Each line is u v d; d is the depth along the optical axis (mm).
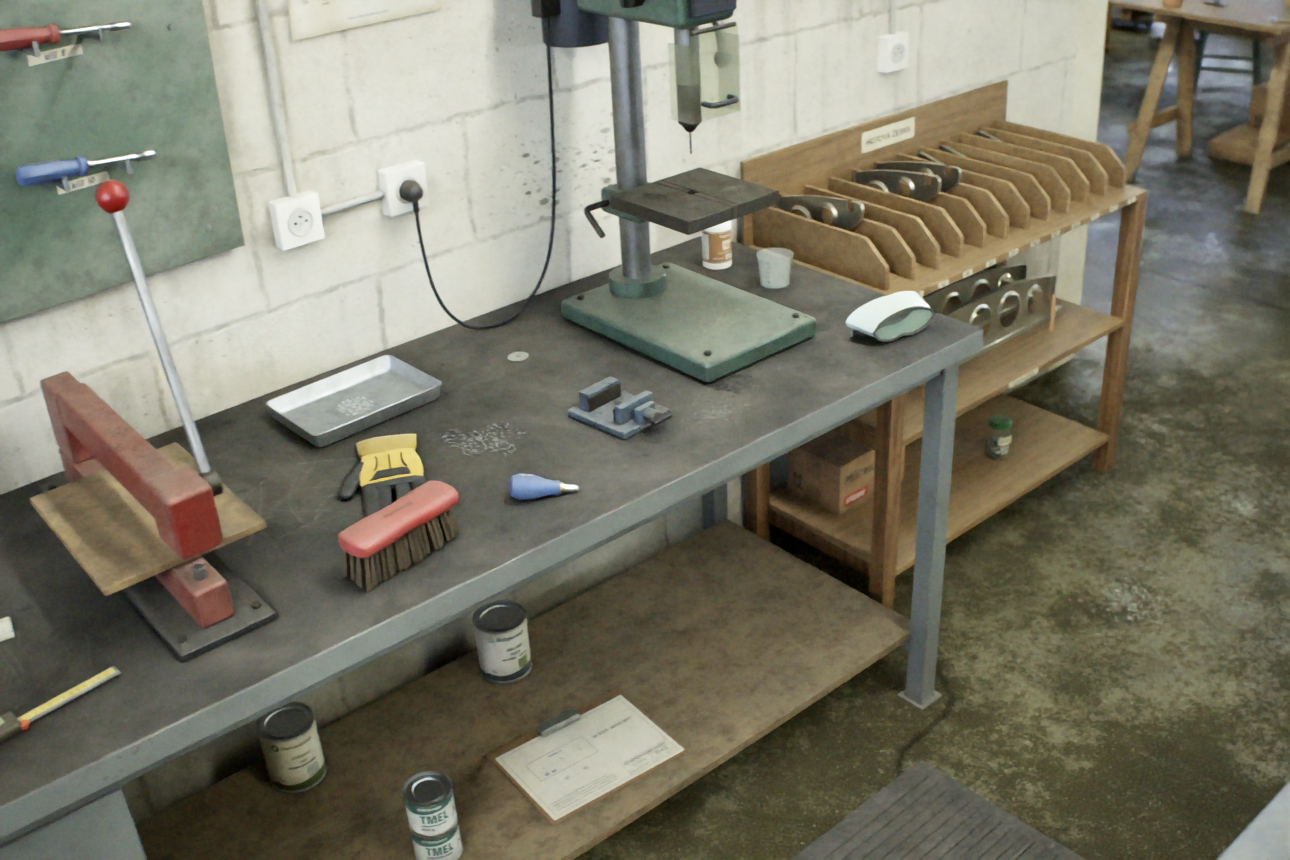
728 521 3208
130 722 1587
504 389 2327
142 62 2002
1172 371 4146
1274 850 1190
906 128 3263
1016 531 3404
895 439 2892
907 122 3257
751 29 2856
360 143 2341
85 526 1826
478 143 2505
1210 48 7991
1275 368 4128
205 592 1710
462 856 2302
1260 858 1183
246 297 2300
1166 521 3400
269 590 1823
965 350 2422
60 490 1920
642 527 3178
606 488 2014
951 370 2469
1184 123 5969
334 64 2254
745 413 2200
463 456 2126
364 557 1785
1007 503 3319
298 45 2198
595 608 2929
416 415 2260
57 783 1499
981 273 3331
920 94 3305
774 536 3451
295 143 2259
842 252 2829
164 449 2014
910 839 2495
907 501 3335
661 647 2794
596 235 2774
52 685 1657
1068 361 4245
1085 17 3670
